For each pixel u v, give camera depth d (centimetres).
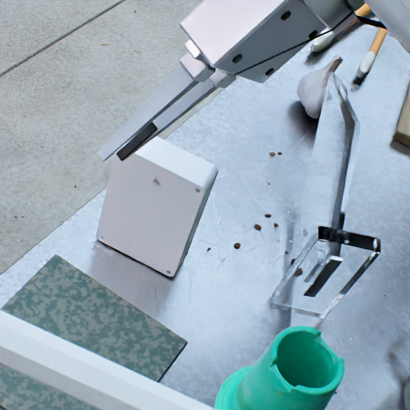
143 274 72.6
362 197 85.6
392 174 89.1
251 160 85.2
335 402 68.8
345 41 103.2
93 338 66.8
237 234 78.2
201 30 43.8
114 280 71.5
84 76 217.8
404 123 92.9
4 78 210.1
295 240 79.5
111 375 16.3
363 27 106.2
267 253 77.6
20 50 218.4
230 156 84.9
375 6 38.6
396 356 73.4
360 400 69.5
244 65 46.6
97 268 71.9
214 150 84.9
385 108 96.3
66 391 16.2
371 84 98.6
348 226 82.4
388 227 83.7
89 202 76.4
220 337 70.3
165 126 51.1
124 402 16.3
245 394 62.4
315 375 63.0
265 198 82.2
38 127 201.9
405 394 70.2
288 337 60.8
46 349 16.1
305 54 99.4
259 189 82.8
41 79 213.2
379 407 69.5
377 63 101.7
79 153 199.6
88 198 191.1
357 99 96.1
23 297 67.7
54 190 190.2
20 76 212.0
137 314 69.3
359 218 83.5
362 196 85.7
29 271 70.0
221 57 43.4
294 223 80.9
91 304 68.9
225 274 74.8
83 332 67.0
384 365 72.5
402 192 87.6
